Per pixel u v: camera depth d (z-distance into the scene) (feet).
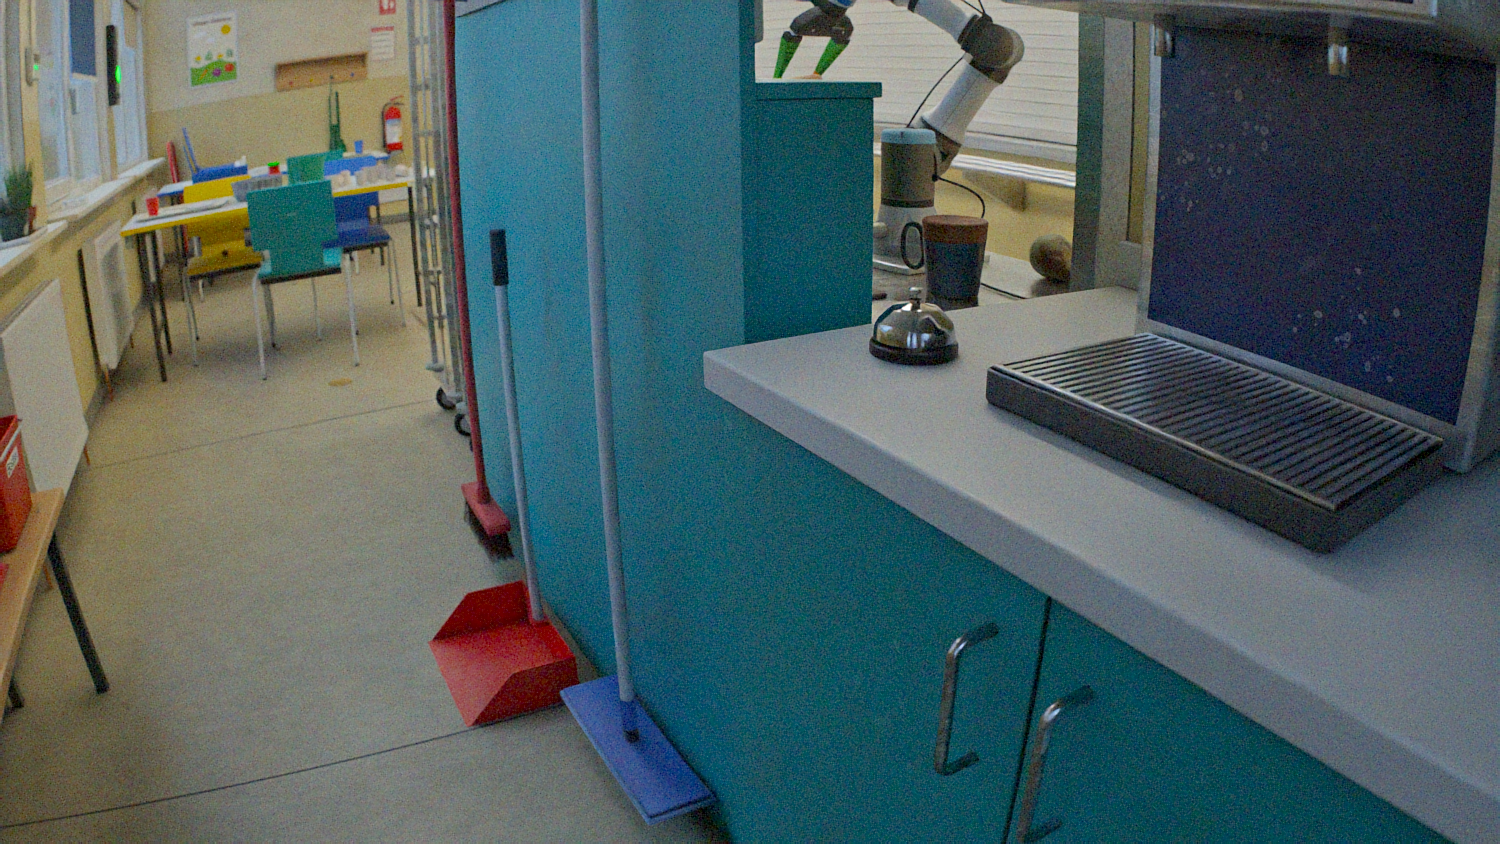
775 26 16.652
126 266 16.057
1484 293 1.848
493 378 7.375
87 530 8.127
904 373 2.861
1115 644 1.825
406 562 7.796
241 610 6.950
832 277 3.754
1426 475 1.944
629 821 5.024
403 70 24.730
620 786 5.303
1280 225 2.376
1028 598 2.044
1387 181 2.034
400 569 7.681
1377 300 2.142
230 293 18.393
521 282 6.185
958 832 2.424
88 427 10.718
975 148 12.498
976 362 2.957
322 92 23.777
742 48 3.254
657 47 3.813
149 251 17.909
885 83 14.332
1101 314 3.519
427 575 7.599
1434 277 1.969
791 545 2.960
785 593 3.055
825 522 2.755
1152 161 2.742
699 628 4.582
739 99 3.320
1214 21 2.153
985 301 4.367
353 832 4.781
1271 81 2.279
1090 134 4.001
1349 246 2.187
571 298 5.327
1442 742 1.147
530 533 6.189
